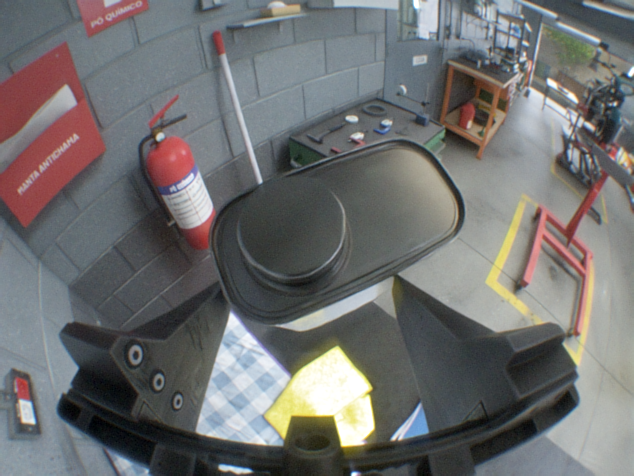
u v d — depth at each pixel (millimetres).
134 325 1103
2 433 111
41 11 191
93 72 435
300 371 447
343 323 516
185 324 81
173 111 744
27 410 173
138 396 51
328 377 436
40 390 253
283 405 401
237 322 526
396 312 118
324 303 102
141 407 51
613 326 960
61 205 573
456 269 1543
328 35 955
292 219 93
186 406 76
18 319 303
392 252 106
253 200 96
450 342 74
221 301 109
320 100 1195
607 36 1715
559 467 200
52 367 348
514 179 2062
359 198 114
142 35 476
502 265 1519
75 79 396
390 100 1598
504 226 1720
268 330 515
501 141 2495
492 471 260
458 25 1588
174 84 681
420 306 95
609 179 2188
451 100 2381
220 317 109
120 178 731
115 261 868
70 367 433
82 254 724
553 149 2523
